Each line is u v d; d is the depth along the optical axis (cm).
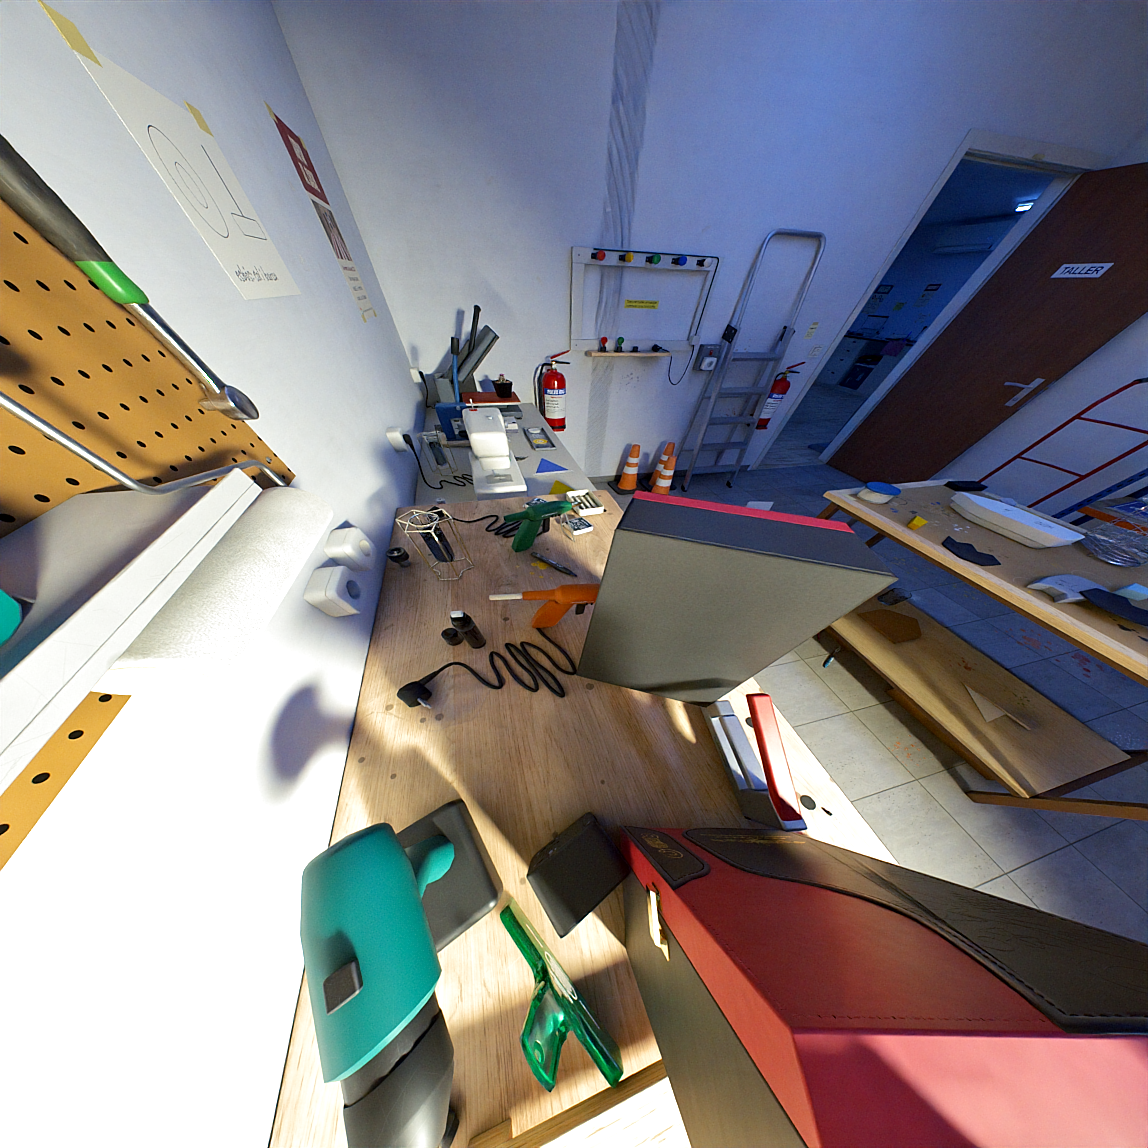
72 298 22.0
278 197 62.5
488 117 110.9
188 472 27.2
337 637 45.8
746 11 104.4
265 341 46.5
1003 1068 8.8
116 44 33.5
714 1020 13.2
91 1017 16.6
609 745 43.1
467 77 103.8
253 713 30.0
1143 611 76.2
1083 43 125.3
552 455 137.6
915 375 238.8
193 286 35.7
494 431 86.2
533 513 63.9
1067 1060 8.9
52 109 25.8
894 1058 8.8
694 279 164.0
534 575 67.7
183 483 20.1
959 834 100.4
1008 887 91.6
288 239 62.2
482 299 152.5
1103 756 102.8
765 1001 10.2
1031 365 189.0
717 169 133.0
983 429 213.0
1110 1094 8.5
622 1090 23.3
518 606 61.1
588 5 98.0
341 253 94.5
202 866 23.0
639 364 195.0
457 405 129.2
